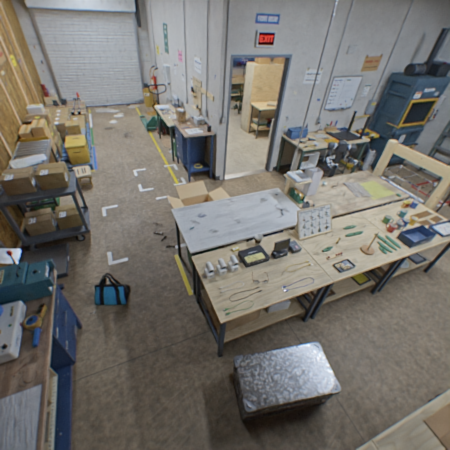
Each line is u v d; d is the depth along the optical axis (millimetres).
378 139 5586
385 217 3032
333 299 2909
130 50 7769
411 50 4920
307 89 4604
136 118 7638
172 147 5451
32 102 6016
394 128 5163
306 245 2728
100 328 2721
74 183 3254
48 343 1708
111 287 2879
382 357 2625
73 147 4861
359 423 2196
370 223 3067
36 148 4198
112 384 2333
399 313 3021
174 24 5299
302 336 2754
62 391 2087
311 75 4457
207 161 5314
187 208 3061
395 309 3060
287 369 2168
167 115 5568
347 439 2110
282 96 4493
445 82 4877
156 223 4046
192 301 3015
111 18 7149
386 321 2935
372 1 4046
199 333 2727
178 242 3346
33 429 1368
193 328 2766
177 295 3068
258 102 6661
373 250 2684
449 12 4703
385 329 2860
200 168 5017
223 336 2283
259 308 2132
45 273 1906
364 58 4643
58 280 3156
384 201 3372
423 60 5185
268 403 1977
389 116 5211
